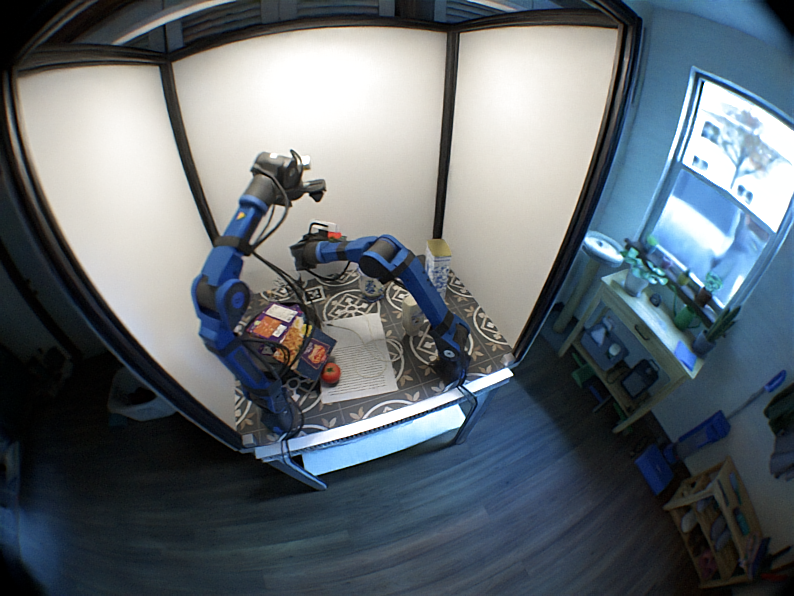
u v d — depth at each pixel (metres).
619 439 1.348
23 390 0.919
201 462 1.226
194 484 1.122
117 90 0.213
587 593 0.722
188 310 0.533
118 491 0.921
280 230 0.856
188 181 0.588
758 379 0.602
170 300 0.457
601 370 1.510
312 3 0.441
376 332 0.864
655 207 1.175
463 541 1.044
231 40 0.380
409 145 0.809
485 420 1.521
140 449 1.178
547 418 1.507
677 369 0.930
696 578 0.474
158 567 0.684
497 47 0.463
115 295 0.278
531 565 0.912
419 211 1.009
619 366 1.523
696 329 1.017
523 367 1.779
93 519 0.688
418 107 0.722
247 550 0.927
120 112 0.244
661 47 0.585
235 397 0.680
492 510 1.151
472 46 0.533
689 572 0.540
